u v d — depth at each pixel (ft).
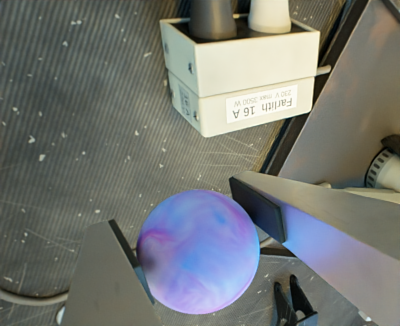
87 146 1.066
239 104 1.045
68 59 0.935
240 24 1.081
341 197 0.341
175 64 1.021
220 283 0.352
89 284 0.272
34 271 1.157
